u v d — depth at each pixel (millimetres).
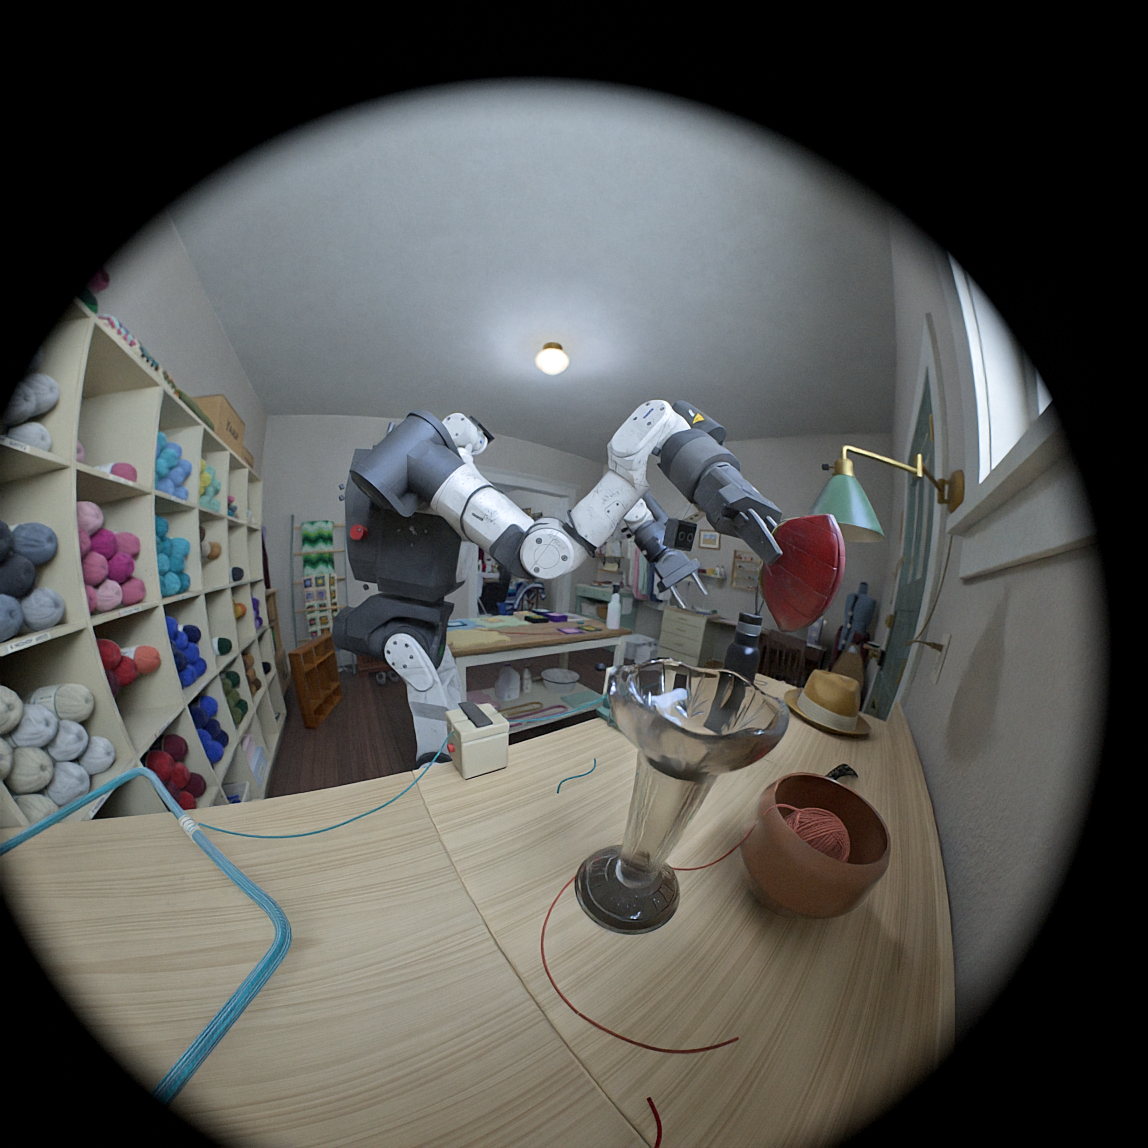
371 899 214
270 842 240
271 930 150
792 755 445
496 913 222
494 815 349
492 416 2809
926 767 254
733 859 263
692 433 292
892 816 245
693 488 315
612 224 520
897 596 858
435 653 680
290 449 2179
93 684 268
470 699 2091
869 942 115
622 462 361
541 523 426
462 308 1129
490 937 197
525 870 273
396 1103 60
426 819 330
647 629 4200
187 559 709
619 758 473
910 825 192
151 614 500
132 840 150
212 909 140
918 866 134
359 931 179
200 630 809
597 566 4857
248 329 798
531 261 781
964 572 220
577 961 177
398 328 1234
